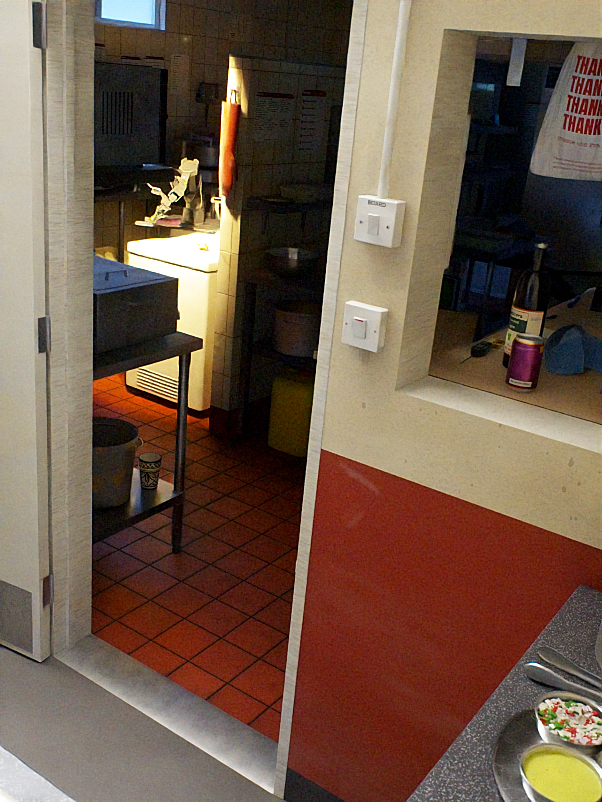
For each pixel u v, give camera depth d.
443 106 1.617
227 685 2.678
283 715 2.199
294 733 2.195
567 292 4.398
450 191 1.738
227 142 3.885
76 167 2.282
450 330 3.275
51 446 2.482
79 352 2.470
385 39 1.607
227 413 4.382
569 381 1.942
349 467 1.893
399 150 1.644
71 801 1.061
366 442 1.851
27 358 2.350
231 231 4.087
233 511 3.725
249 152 3.959
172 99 6.858
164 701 2.579
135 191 5.988
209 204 7.272
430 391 1.796
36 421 2.404
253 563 3.350
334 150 4.450
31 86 2.101
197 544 3.445
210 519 3.642
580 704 1.249
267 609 3.073
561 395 1.846
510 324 1.959
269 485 3.988
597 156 1.876
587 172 1.916
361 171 1.701
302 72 4.117
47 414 2.456
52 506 2.550
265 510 3.759
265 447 4.383
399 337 1.743
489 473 1.700
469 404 1.743
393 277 1.717
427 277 1.760
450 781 1.146
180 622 2.957
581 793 1.093
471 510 1.744
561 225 6.684
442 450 1.749
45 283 2.324
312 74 4.184
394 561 1.884
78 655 2.740
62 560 2.646
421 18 1.558
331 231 1.772
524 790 1.136
